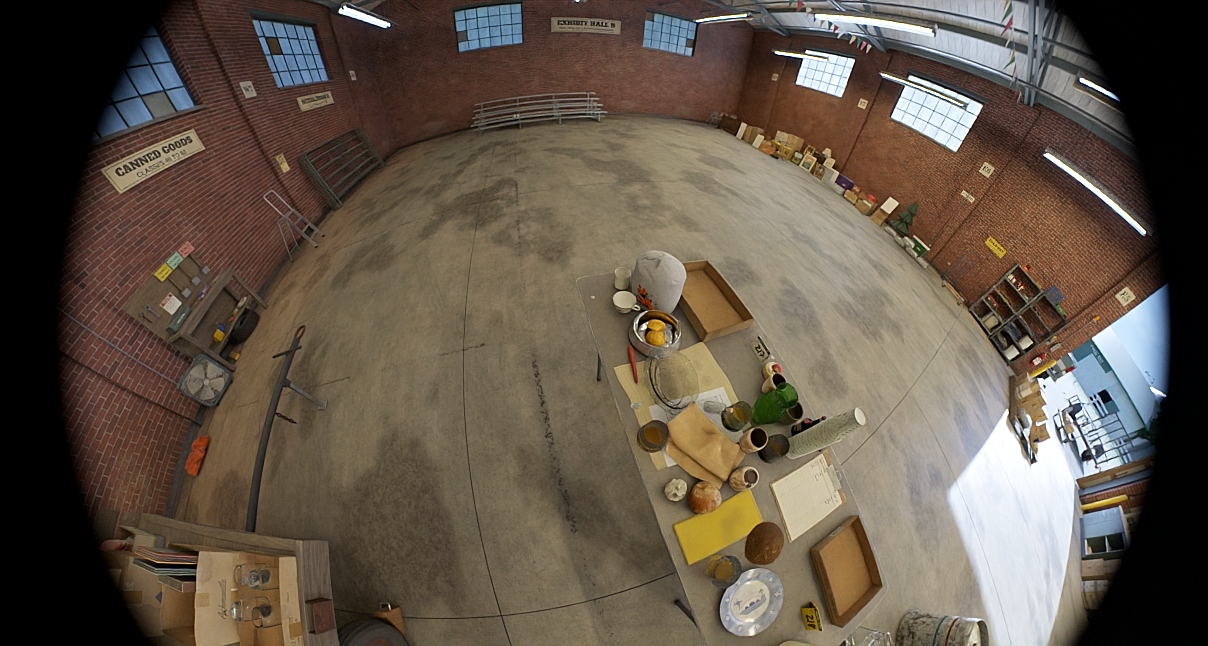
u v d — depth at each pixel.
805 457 0.738
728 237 2.889
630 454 1.434
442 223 2.848
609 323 1.046
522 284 2.193
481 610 0.816
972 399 1.602
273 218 2.084
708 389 0.896
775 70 6.261
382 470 1.177
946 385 1.747
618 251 2.529
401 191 3.733
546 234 2.664
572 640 0.776
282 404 1.230
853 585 0.427
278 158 1.845
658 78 7.644
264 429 0.723
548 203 3.115
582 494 1.282
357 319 1.866
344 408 1.359
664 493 0.685
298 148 2.293
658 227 2.864
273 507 0.748
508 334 1.878
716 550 0.574
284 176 2.096
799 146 6.814
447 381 1.612
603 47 6.219
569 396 1.629
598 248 2.542
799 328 2.095
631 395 0.870
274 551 0.279
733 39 6.248
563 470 1.355
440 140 6.615
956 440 1.309
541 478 1.316
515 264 2.350
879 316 2.352
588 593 0.950
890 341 2.110
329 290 2.092
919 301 2.778
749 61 7.113
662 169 4.203
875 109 3.877
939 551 0.743
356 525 0.922
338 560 0.746
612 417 1.564
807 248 3.035
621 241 2.638
